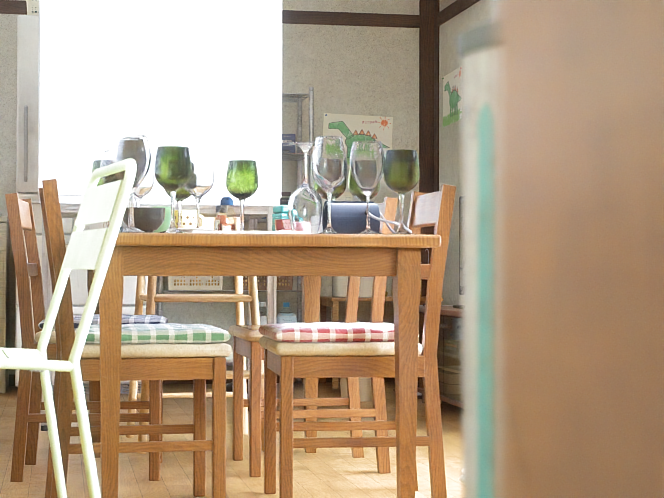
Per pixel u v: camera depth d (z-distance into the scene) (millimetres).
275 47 5611
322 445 3622
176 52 5543
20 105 6793
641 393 261
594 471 284
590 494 286
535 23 321
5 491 4001
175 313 7620
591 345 286
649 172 258
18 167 6788
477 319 886
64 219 6826
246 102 5588
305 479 4243
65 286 3490
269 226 5615
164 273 3405
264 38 5604
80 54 5478
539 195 317
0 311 7017
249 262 3443
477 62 890
